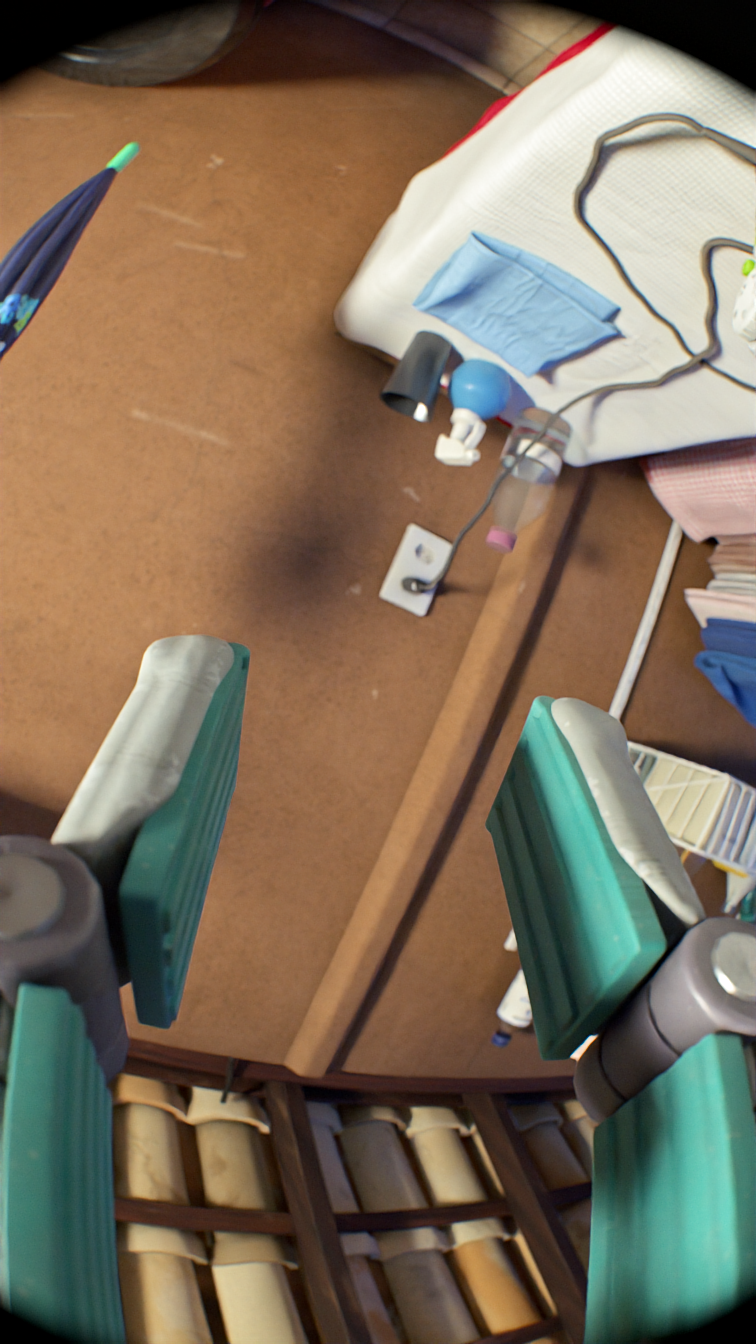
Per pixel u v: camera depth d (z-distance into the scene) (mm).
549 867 75
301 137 759
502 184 415
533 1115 1414
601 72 283
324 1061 1016
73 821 54
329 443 883
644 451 793
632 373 633
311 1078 1122
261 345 821
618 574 1103
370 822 1002
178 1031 941
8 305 406
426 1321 741
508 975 1167
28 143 600
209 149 715
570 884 69
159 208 717
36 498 750
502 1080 1315
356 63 746
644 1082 53
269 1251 788
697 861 1327
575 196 389
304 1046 1012
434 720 1013
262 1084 1164
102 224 693
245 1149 1015
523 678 1061
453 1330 719
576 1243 1053
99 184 423
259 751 920
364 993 1019
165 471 809
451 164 581
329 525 903
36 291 428
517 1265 984
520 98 446
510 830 91
